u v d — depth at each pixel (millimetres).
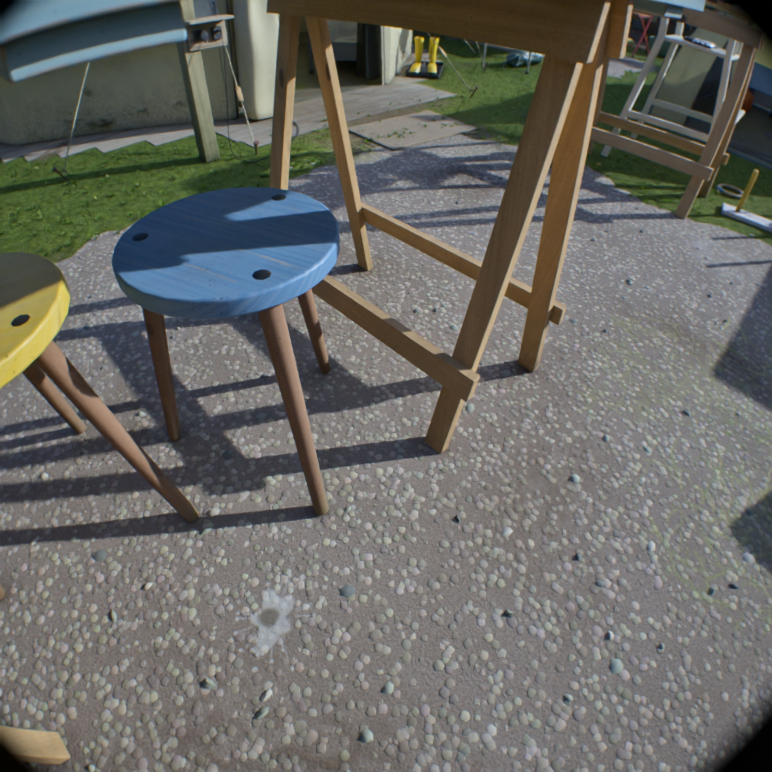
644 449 896
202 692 596
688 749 529
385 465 867
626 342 1128
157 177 1836
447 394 818
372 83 2967
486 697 598
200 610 676
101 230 1517
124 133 2282
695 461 875
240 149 2053
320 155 1990
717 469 860
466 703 593
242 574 718
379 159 1960
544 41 488
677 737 544
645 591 697
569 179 663
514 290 949
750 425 939
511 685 609
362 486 835
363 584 711
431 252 1081
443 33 572
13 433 902
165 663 620
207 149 1902
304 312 869
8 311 484
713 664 610
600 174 1919
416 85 2952
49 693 574
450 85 2992
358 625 668
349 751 552
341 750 553
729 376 1047
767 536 754
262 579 714
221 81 2229
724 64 1567
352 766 539
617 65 4039
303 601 691
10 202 1725
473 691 604
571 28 462
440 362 781
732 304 1261
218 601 687
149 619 662
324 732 567
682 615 667
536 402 983
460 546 757
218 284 517
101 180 1837
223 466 861
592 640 648
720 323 1195
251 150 2041
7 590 674
